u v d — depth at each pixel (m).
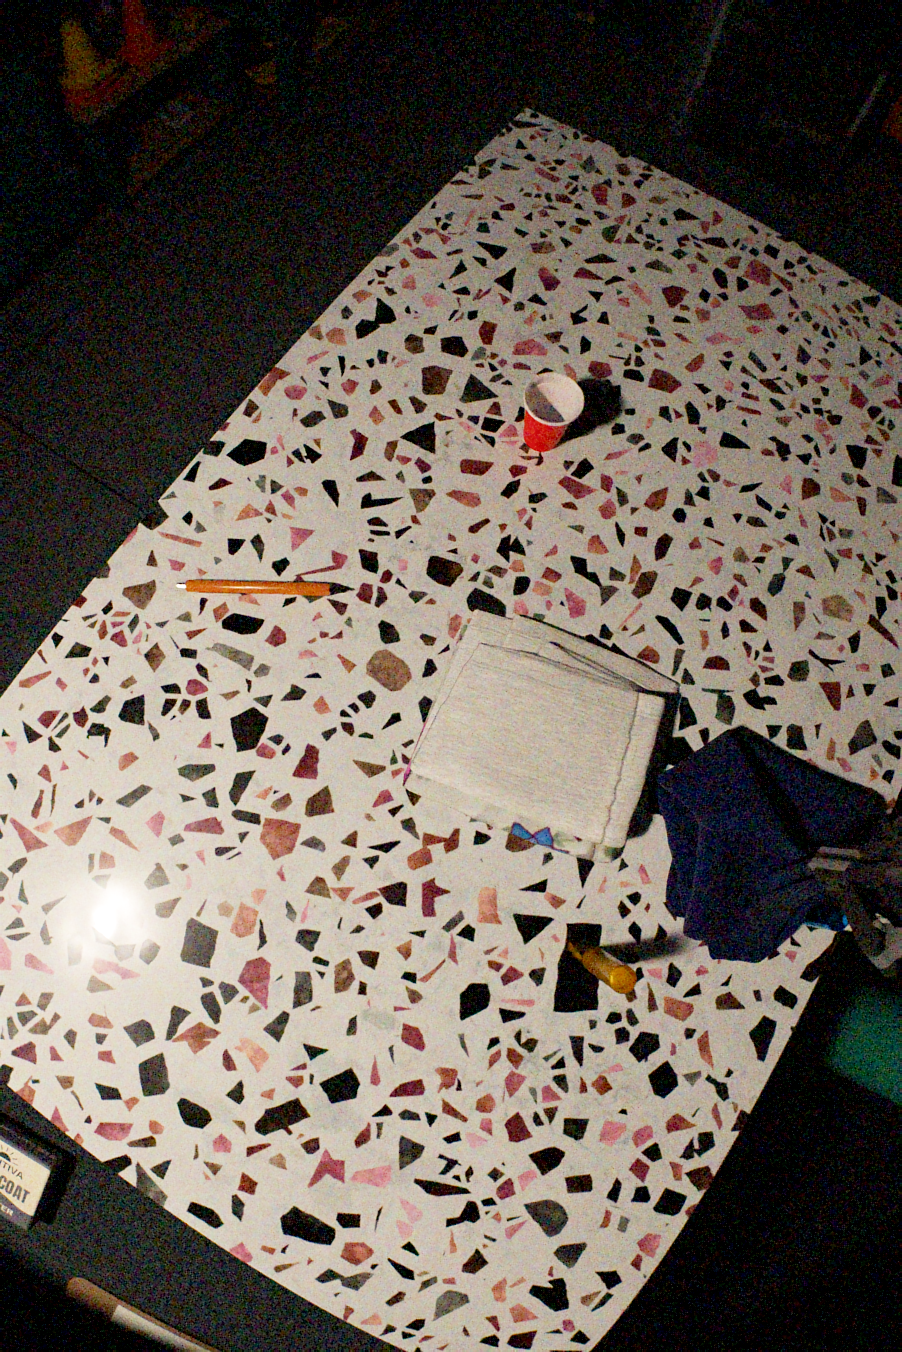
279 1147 0.428
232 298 1.573
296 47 1.772
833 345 0.631
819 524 0.574
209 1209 0.413
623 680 0.514
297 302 1.576
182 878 0.474
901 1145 1.122
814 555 0.566
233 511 0.552
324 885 0.477
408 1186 0.425
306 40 1.771
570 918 0.478
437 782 0.491
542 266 0.637
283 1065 0.443
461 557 0.550
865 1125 1.135
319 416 0.580
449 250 0.638
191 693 0.510
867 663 0.541
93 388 1.491
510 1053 0.452
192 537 0.544
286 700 0.512
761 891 0.448
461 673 0.513
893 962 0.319
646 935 0.477
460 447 0.577
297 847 0.484
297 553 0.545
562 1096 0.445
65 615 0.522
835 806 0.487
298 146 1.731
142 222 1.636
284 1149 0.428
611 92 1.861
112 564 0.535
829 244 0.673
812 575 0.560
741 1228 1.081
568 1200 0.426
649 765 0.493
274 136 1.740
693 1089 0.449
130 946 0.459
